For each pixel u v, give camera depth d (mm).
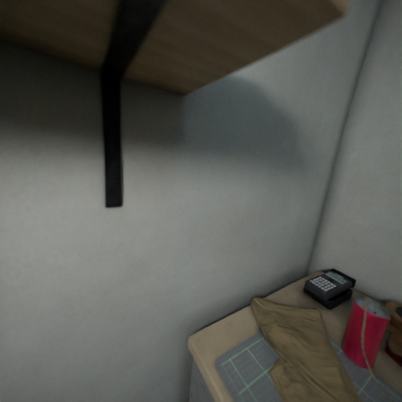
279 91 463
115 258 339
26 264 271
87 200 293
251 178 482
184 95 330
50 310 303
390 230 597
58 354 326
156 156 336
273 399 338
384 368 418
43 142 250
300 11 131
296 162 573
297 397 344
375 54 615
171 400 517
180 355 496
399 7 575
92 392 380
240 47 174
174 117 336
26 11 162
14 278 269
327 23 140
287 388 352
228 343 427
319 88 547
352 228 676
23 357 300
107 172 295
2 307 270
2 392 297
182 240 410
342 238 703
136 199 334
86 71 257
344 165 687
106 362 380
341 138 691
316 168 647
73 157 270
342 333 486
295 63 469
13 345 289
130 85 288
